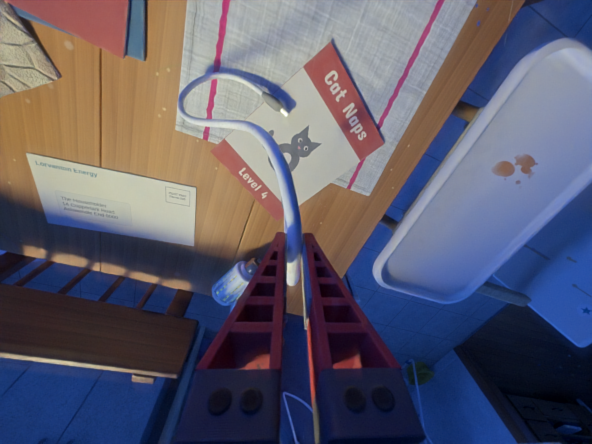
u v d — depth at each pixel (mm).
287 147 326
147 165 329
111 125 300
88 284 1367
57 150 311
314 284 76
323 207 384
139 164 327
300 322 654
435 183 358
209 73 273
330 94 296
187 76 279
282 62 279
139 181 338
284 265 85
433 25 271
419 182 1189
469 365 1865
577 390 2685
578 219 525
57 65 265
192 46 265
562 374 2443
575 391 2695
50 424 938
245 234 400
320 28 265
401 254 435
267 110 300
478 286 476
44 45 256
